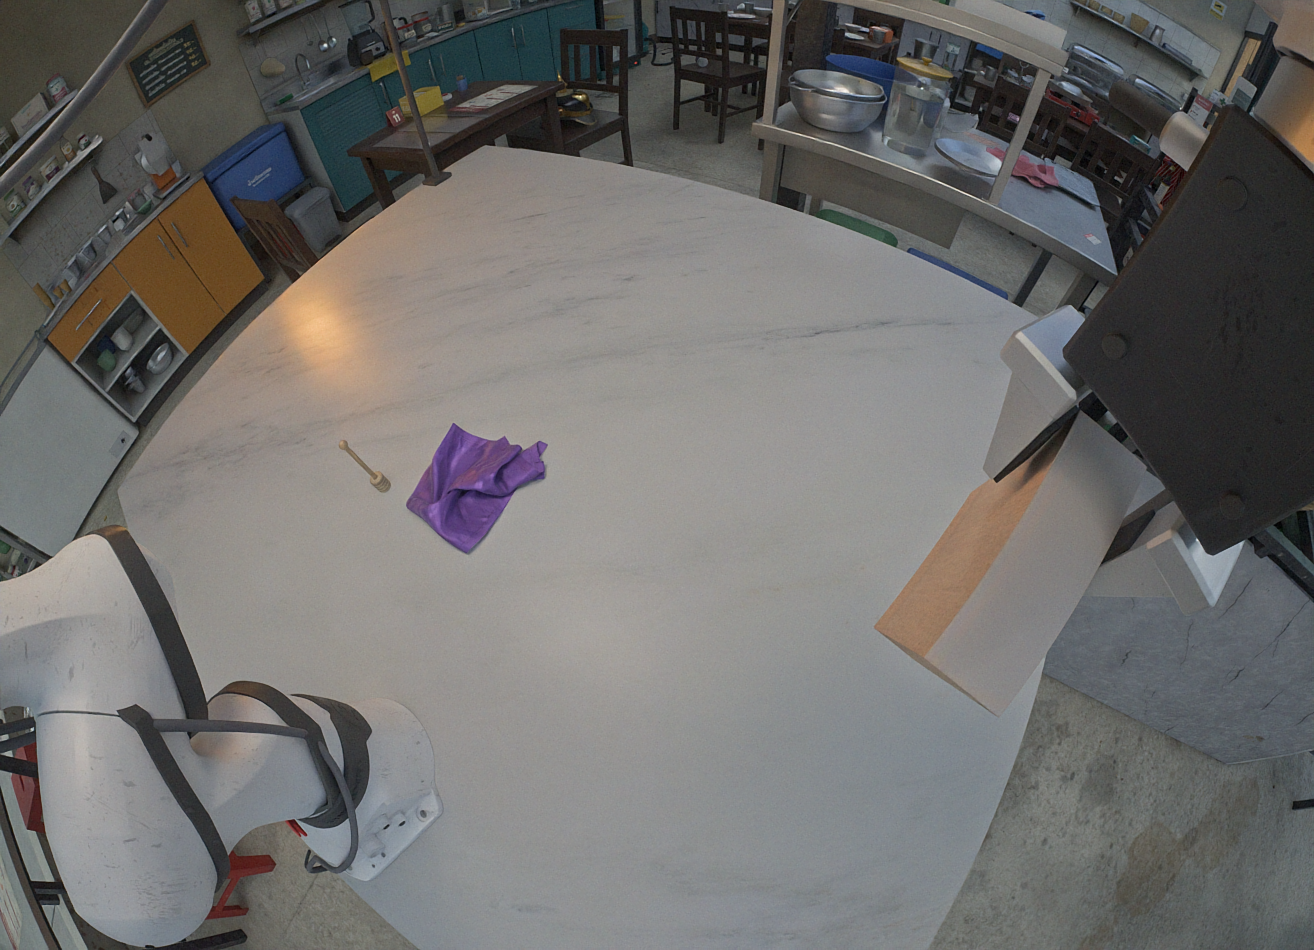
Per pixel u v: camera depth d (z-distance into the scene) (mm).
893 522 564
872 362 688
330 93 1646
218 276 1657
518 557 538
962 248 2134
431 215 914
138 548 169
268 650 460
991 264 2085
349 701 444
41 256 771
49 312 882
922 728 447
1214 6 1177
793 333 712
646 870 381
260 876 774
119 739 108
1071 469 117
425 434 620
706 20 1940
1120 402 84
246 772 190
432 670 470
